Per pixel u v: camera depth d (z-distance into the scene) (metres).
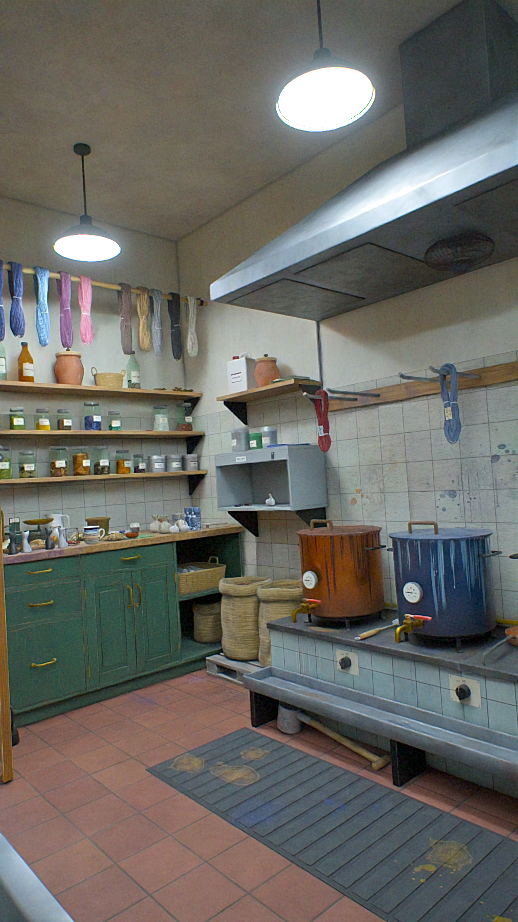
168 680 3.520
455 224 2.171
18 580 2.972
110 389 3.786
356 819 1.978
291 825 1.967
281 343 3.659
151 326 4.289
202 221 4.170
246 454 3.470
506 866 1.701
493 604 2.384
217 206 3.957
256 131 3.131
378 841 1.857
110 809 2.146
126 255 4.192
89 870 1.809
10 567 2.951
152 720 2.935
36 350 3.716
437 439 2.865
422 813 1.988
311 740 2.602
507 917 1.513
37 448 3.678
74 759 2.563
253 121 3.042
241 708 3.017
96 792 2.272
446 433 2.491
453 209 2.044
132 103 2.839
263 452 3.358
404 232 2.215
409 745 2.228
